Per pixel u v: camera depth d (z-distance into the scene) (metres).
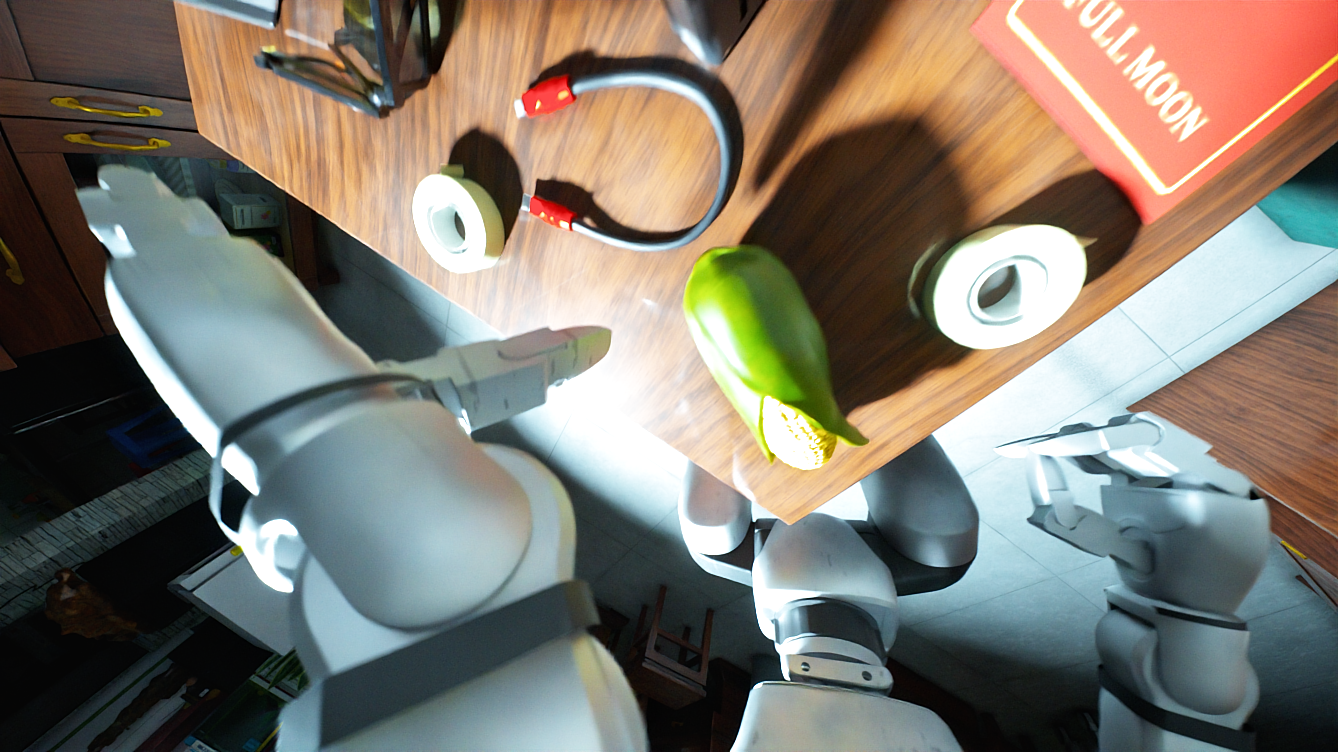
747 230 0.174
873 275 0.169
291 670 1.681
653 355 0.228
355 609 0.055
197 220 0.096
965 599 1.231
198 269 0.077
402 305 1.235
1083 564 1.018
